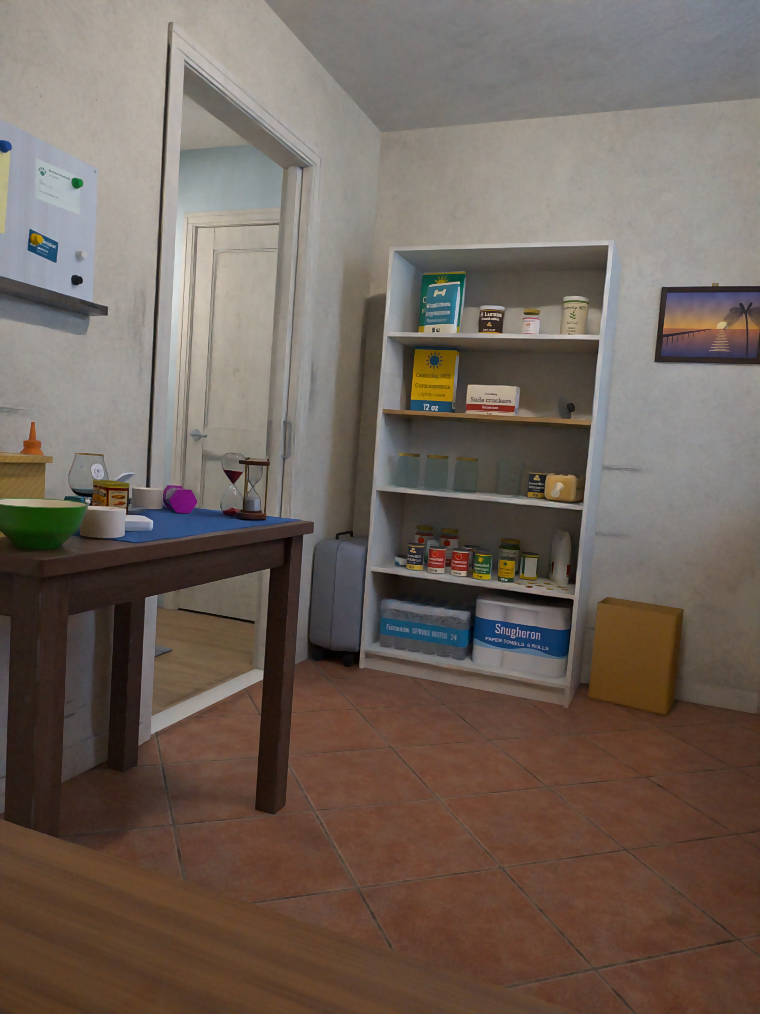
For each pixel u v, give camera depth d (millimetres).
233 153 3864
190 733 2446
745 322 3027
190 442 4053
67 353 1921
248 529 1680
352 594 3266
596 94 3044
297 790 2102
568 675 2973
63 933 270
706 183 3062
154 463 2253
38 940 265
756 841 2006
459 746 2506
